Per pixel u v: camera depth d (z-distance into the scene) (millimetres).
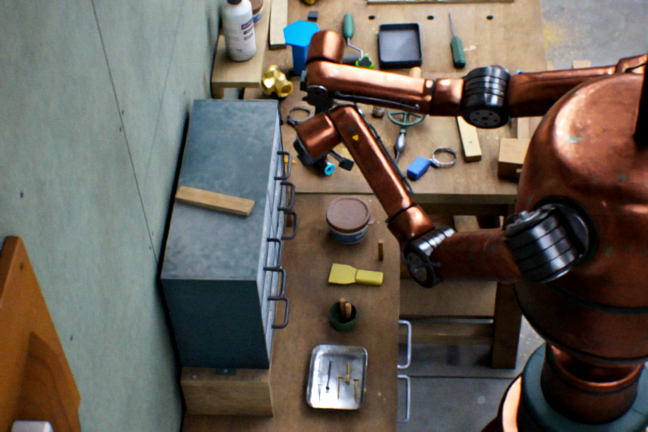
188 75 2436
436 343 3393
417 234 2380
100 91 1755
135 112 1977
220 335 2248
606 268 2059
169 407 2288
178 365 2372
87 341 1702
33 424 1318
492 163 2889
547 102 2355
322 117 2451
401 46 3175
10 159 1367
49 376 1364
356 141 2439
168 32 2233
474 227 3539
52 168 1526
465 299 3417
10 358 1318
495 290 3432
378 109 2994
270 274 2328
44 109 1490
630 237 2002
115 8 1836
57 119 1545
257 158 2306
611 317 2148
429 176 2871
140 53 2007
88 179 1696
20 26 1396
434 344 3518
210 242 2174
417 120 2997
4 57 1343
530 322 2332
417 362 3480
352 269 2623
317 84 2452
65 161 1583
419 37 3165
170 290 2150
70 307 1615
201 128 2368
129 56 1930
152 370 2133
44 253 1498
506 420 2802
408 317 3405
